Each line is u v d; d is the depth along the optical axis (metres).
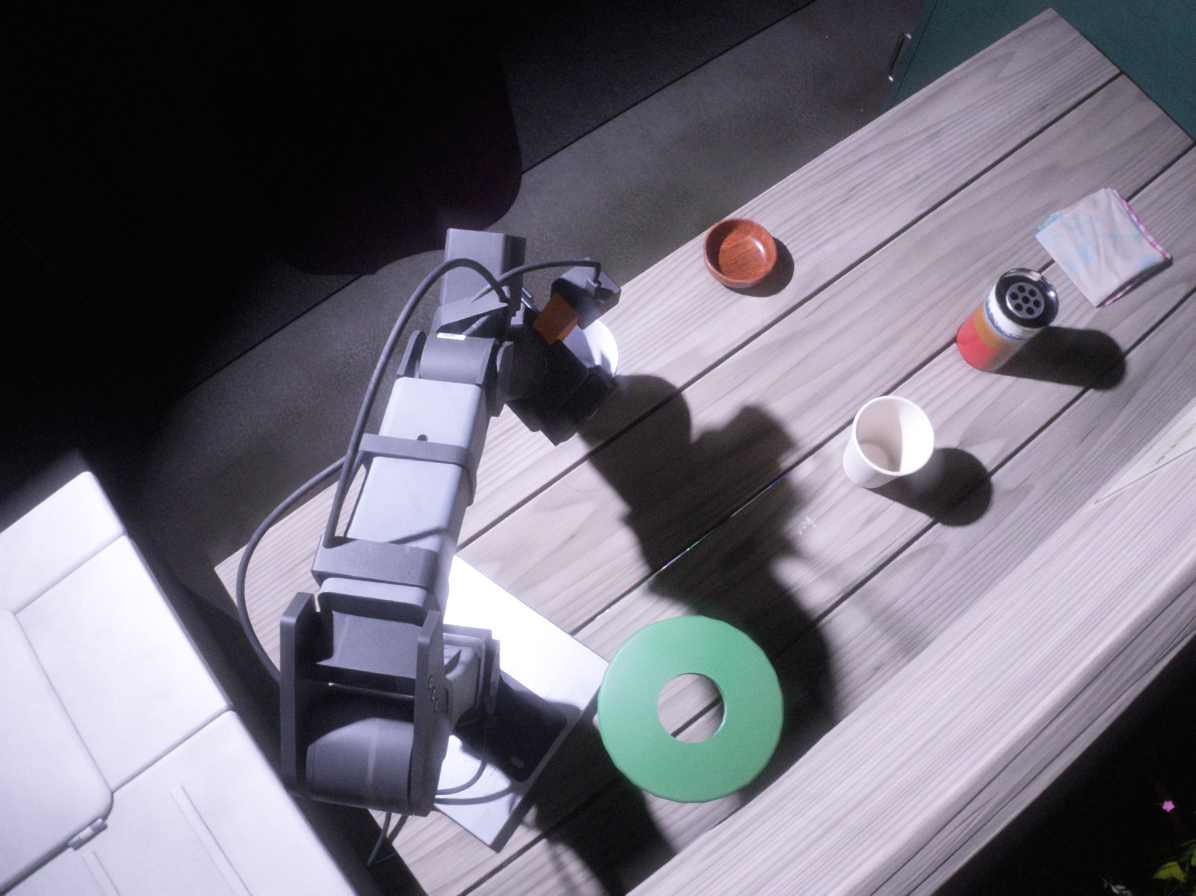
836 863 0.294
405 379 0.600
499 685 0.867
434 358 0.617
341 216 2.047
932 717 0.387
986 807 0.274
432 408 0.587
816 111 2.148
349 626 0.489
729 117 2.139
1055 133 1.109
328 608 0.507
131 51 2.214
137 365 1.935
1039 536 0.945
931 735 0.360
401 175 2.074
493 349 0.631
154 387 1.919
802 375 1.001
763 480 0.964
